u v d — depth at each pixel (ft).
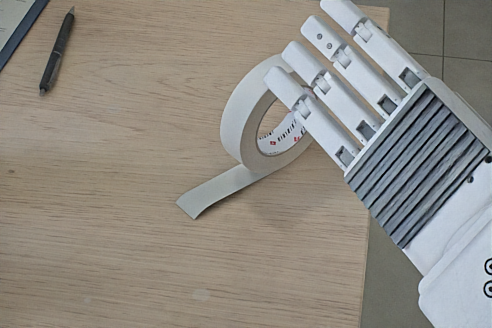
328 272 2.331
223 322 2.220
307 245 2.395
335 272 2.331
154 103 2.797
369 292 5.455
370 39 1.801
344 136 1.830
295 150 2.596
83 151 2.644
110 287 2.294
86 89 2.842
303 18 3.115
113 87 2.850
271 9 3.151
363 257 2.368
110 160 2.618
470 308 1.418
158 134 2.697
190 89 2.845
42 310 2.243
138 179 2.565
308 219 2.460
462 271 1.436
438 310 1.453
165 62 2.940
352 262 2.355
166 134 2.697
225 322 2.220
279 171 2.590
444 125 1.650
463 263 1.437
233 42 3.017
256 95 2.365
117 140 2.678
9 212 2.474
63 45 2.964
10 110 2.771
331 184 2.554
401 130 1.702
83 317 2.229
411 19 7.427
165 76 2.890
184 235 2.418
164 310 2.245
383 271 5.569
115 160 2.618
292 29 3.070
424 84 1.685
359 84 1.809
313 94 2.511
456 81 6.867
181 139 2.682
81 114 2.759
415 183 1.665
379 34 1.792
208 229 2.433
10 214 2.468
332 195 2.524
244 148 2.430
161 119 2.745
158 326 2.211
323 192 2.532
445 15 7.469
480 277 1.415
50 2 3.175
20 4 3.139
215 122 2.736
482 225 1.451
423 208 1.647
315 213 2.476
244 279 2.314
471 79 6.884
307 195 2.523
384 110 1.779
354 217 2.466
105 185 2.547
